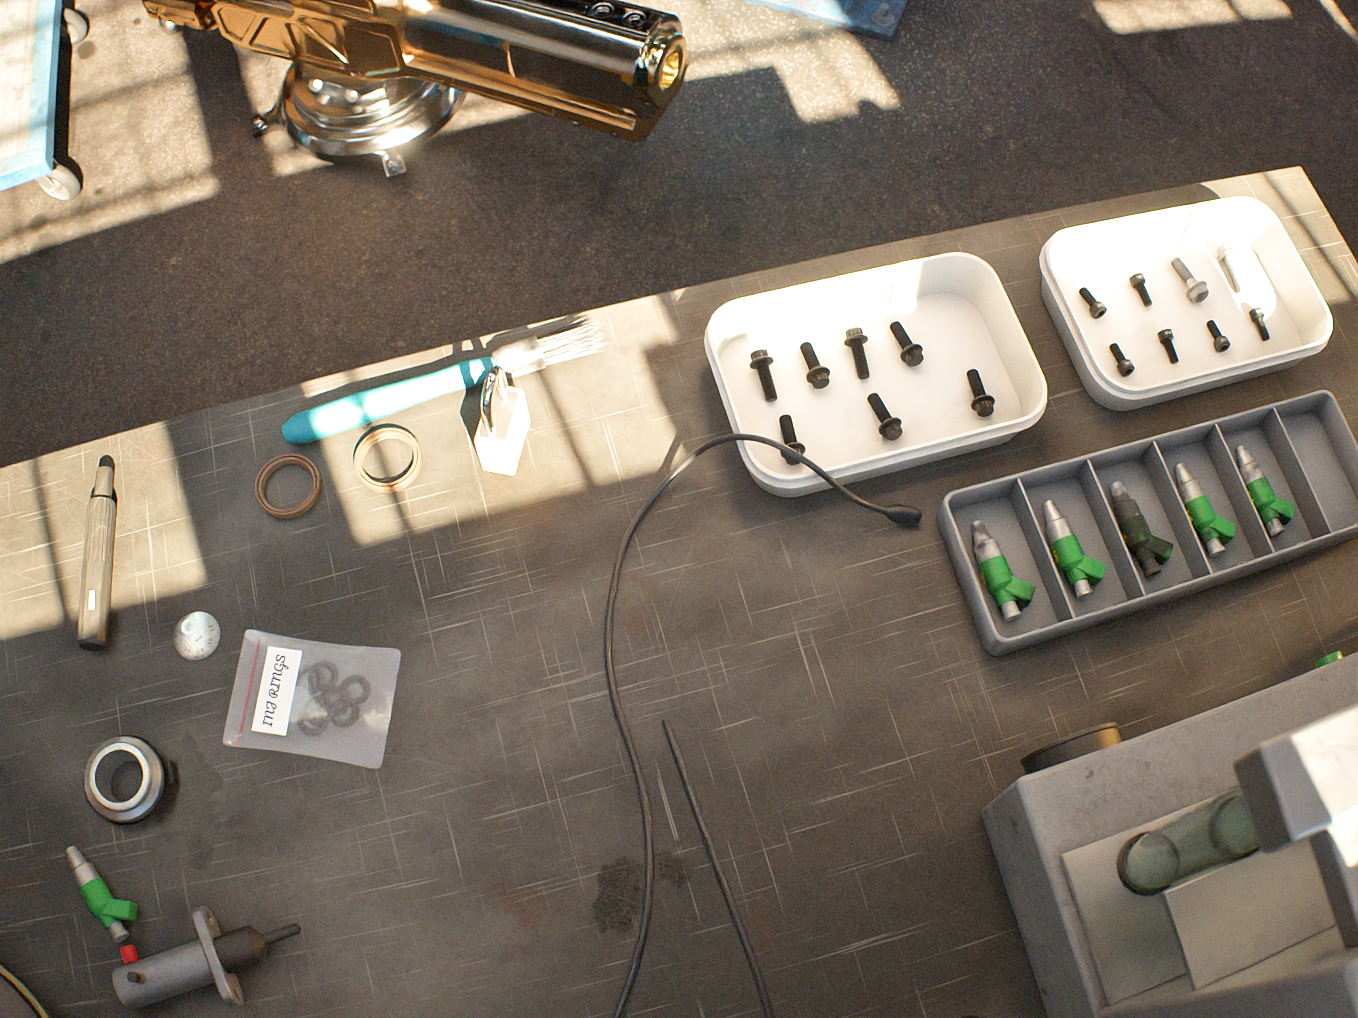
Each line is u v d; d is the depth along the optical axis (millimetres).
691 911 836
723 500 960
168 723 882
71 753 869
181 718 884
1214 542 929
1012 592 910
